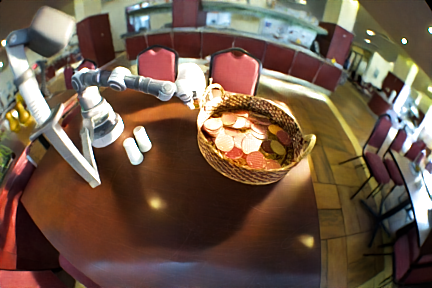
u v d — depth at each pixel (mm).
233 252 290
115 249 256
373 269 502
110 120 454
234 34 2303
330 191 1199
